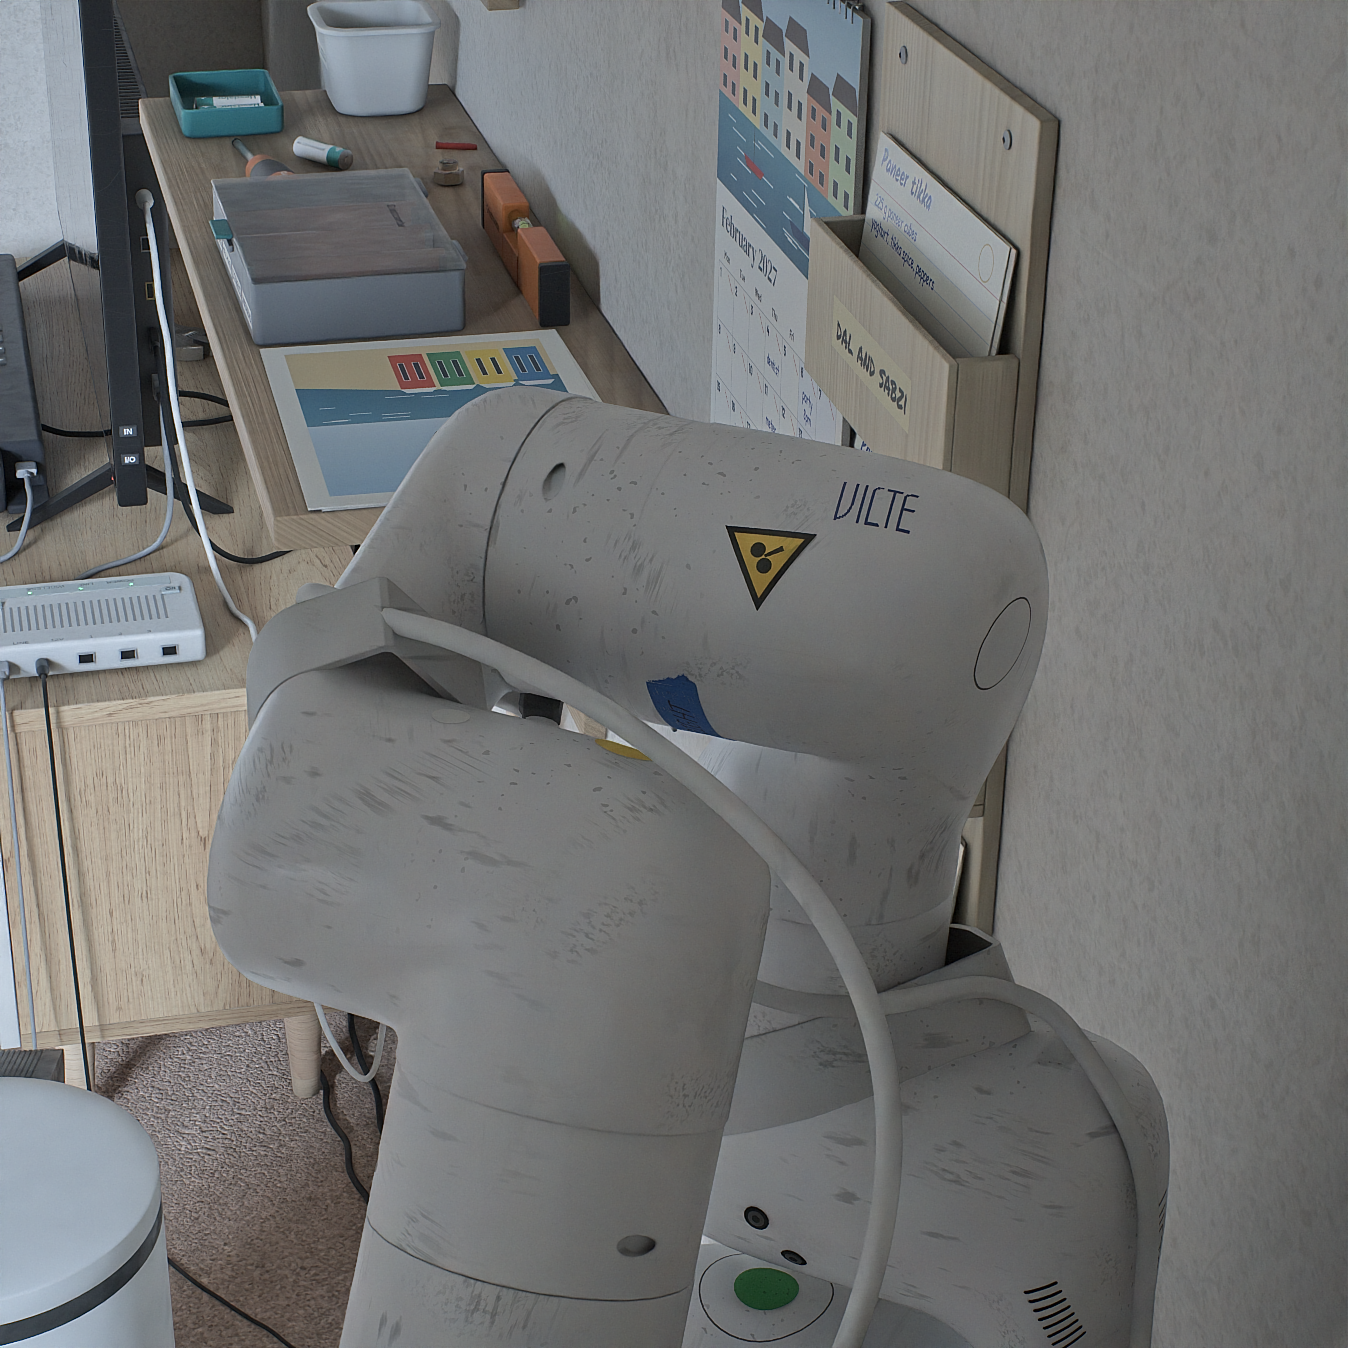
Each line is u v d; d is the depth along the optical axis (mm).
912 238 1144
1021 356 1058
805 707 745
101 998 2596
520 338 1727
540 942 674
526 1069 676
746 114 1390
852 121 1229
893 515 736
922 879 826
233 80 2179
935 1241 824
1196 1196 995
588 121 1765
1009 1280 817
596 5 1713
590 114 1758
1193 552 944
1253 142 872
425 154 2067
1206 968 967
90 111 2508
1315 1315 910
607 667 763
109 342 2606
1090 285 1008
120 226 2560
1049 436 1060
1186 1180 1002
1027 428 1072
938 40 1114
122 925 2568
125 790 2507
